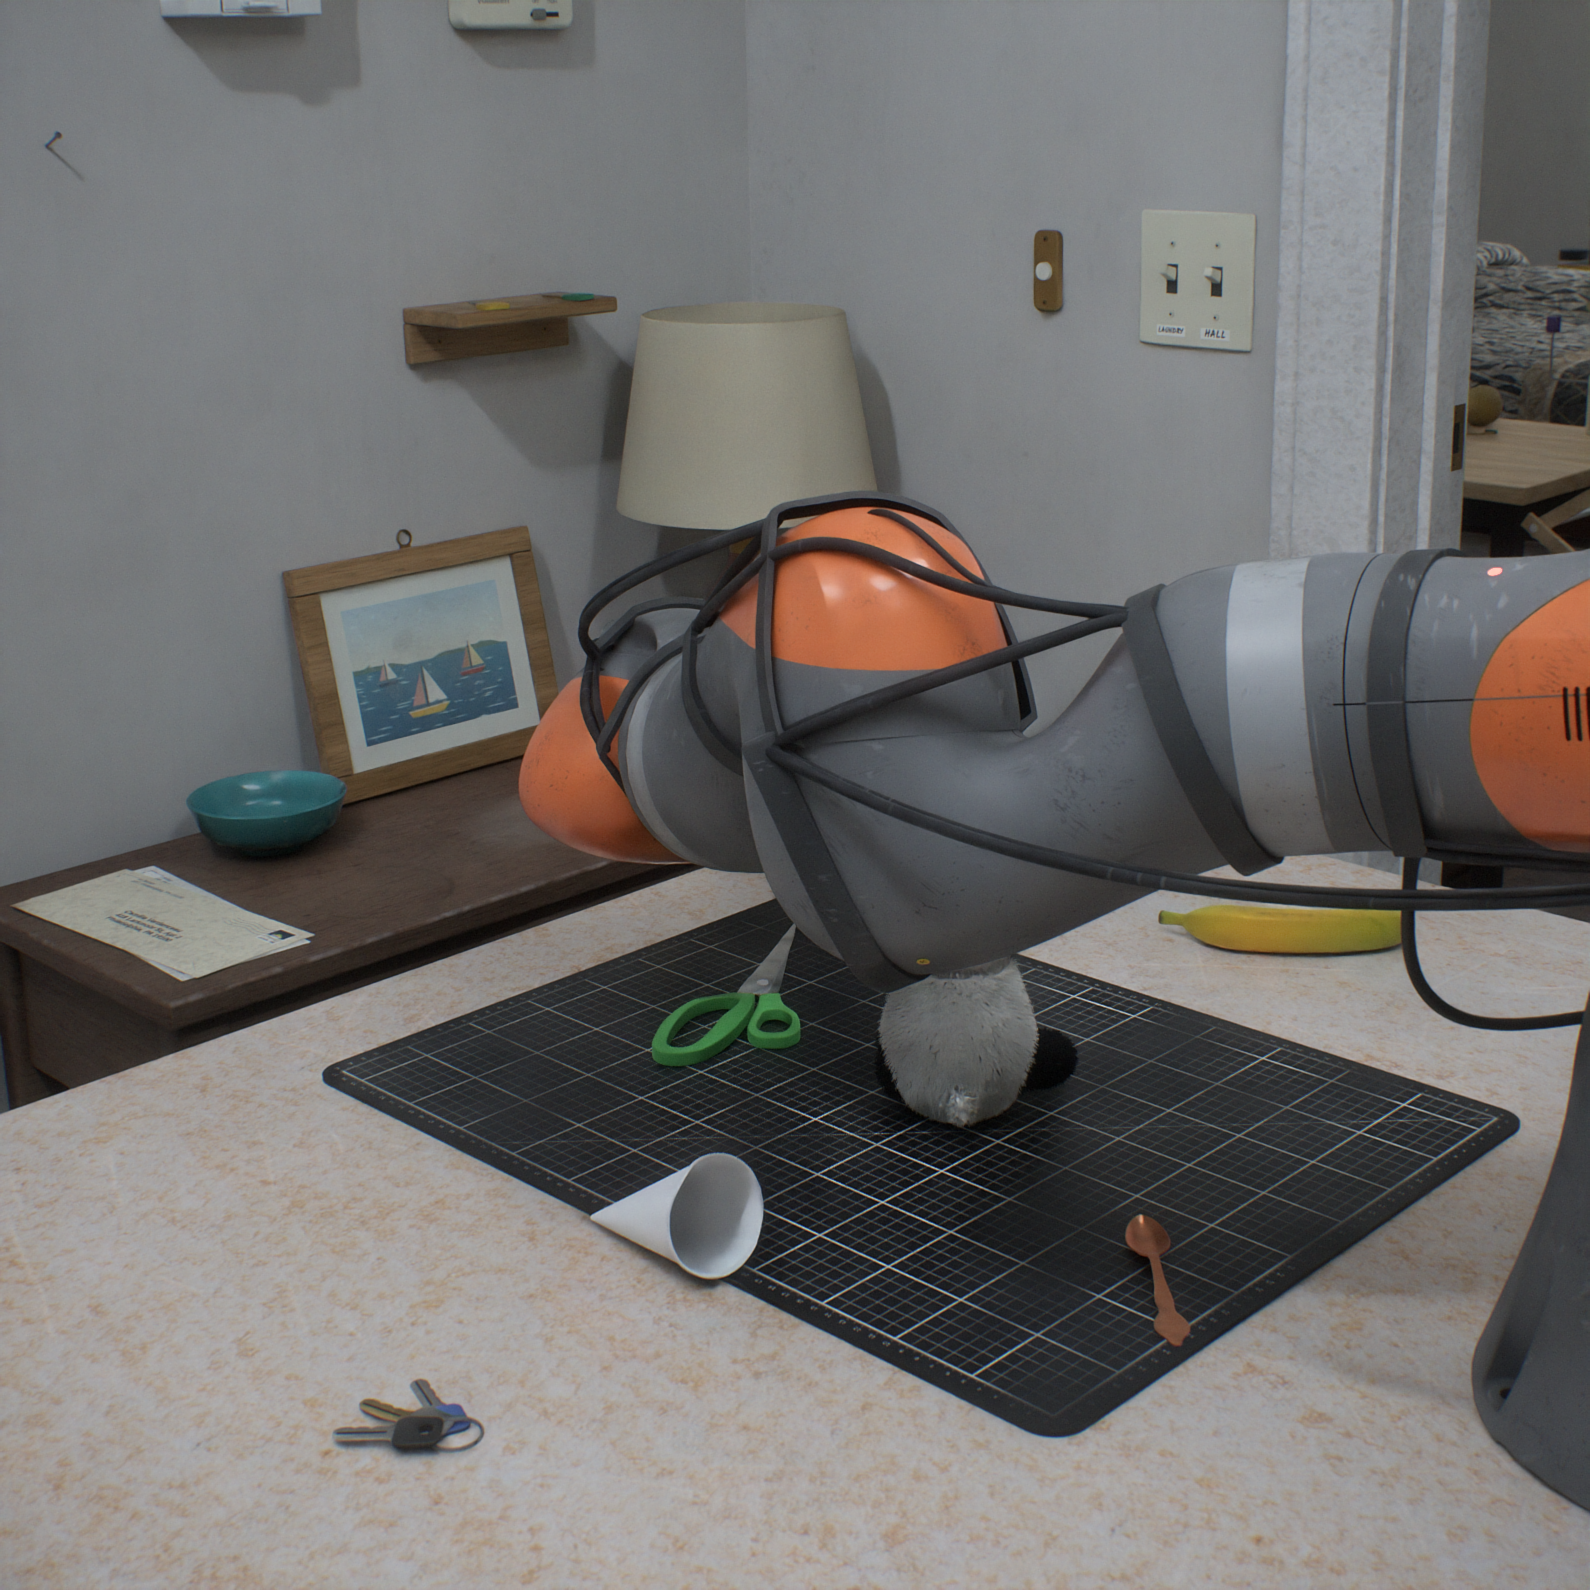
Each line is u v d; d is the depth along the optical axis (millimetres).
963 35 2094
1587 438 4049
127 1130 1394
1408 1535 995
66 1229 1277
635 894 1773
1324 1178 1303
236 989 1649
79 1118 1411
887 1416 1088
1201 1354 1135
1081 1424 1074
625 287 2233
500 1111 1404
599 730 1360
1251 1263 1213
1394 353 1855
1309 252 1868
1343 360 1866
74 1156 1362
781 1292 1193
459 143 2068
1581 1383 1015
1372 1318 1164
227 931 1738
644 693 1307
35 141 1787
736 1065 1462
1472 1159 1323
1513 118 8440
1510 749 941
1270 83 1881
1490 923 1684
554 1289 1206
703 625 1210
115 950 1712
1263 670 998
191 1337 1166
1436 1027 1508
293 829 1878
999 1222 1260
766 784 1074
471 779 2104
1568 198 8354
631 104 2200
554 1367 1134
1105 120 2003
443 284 2082
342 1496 1035
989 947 1078
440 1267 1230
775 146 2289
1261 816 1016
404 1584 974
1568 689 920
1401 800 981
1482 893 899
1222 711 1002
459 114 2062
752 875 1810
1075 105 2022
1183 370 1998
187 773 1981
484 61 2071
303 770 2065
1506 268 7109
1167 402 2017
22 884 1854
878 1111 1395
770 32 2263
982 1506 1019
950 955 1081
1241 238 1923
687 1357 1140
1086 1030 1505
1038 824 1042
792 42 2245
